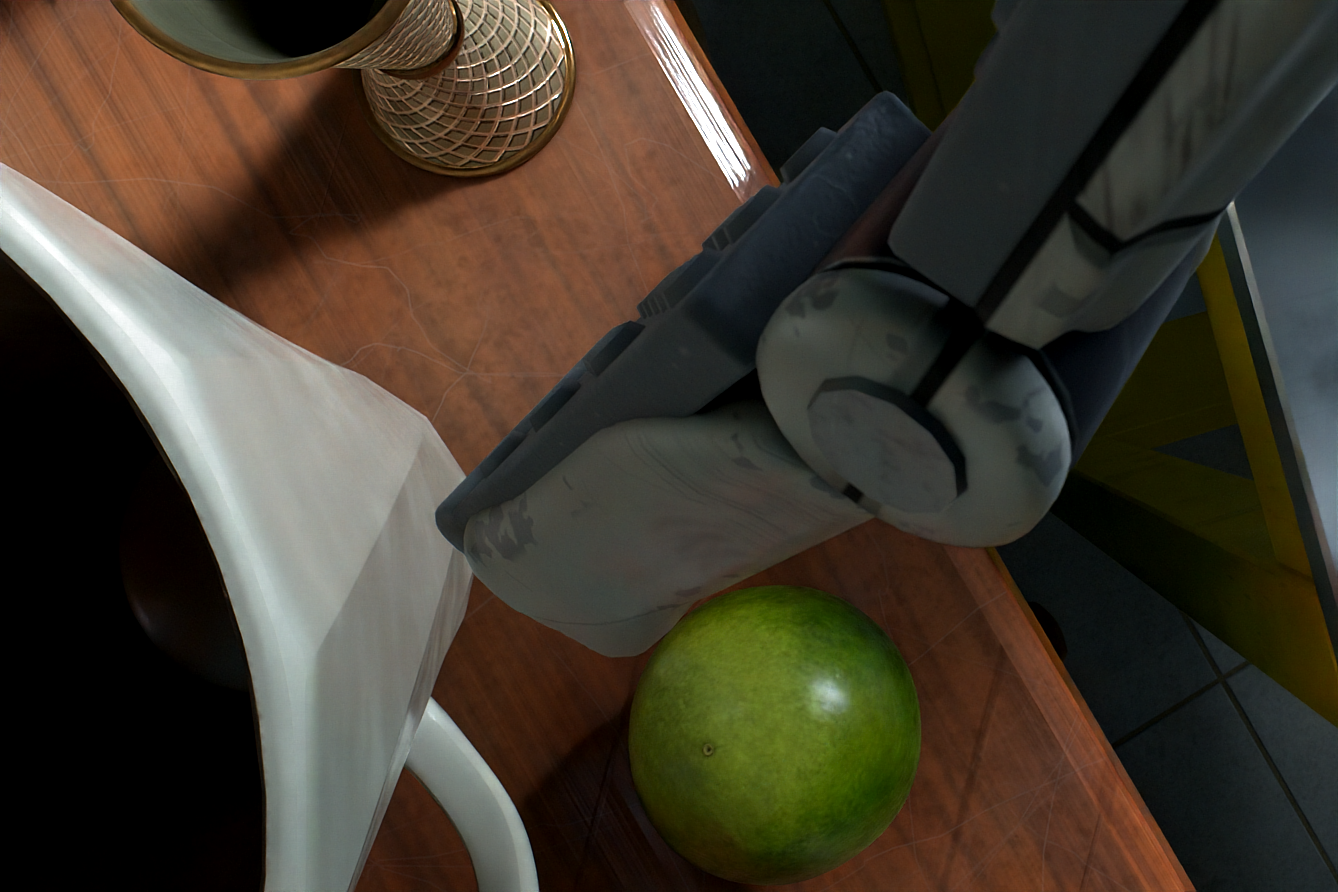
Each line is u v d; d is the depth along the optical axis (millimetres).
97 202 303
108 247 144
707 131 317
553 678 312
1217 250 353
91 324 120
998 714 322
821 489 58
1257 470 374
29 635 266
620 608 74
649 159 315
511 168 312
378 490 193
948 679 321
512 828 266
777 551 64
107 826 243
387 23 202
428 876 309
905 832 320
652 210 315
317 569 139
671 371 57
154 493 293
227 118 306
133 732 270
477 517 76
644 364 58
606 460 63
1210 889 1240
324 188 308
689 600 73
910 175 54
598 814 313
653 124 316
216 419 126
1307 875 1249
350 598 147
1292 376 329
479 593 311
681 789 265
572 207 314
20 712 256
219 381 134
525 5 304
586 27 314
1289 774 1248
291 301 307
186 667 294
